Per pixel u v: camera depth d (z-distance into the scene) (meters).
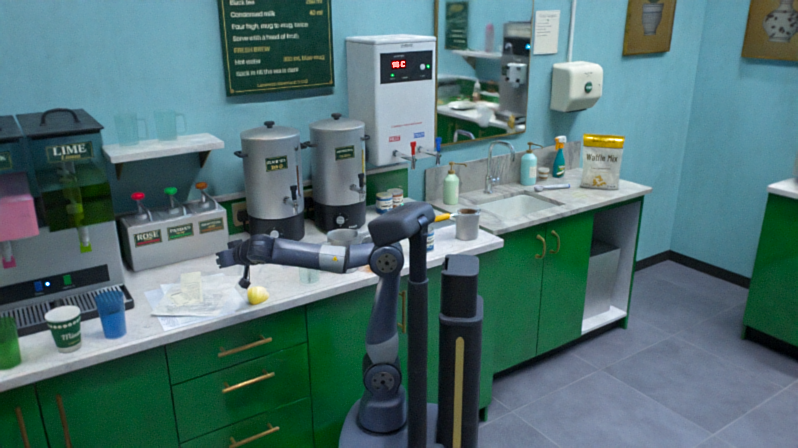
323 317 2.116
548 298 3.051
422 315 1.580
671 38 3.758
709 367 3.187
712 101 3.976
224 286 2.088
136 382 1.812
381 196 2.736
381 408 1.816
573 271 3.101
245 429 2.068
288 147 2.277
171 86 2.273
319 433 2.249
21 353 1.711
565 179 3.401
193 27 2.259
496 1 2.954
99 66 2.126
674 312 3.735
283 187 2.308
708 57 3.943
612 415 2.832
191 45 2.272
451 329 1.685
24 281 1.896
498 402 2.928
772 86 3.661
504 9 2.993
